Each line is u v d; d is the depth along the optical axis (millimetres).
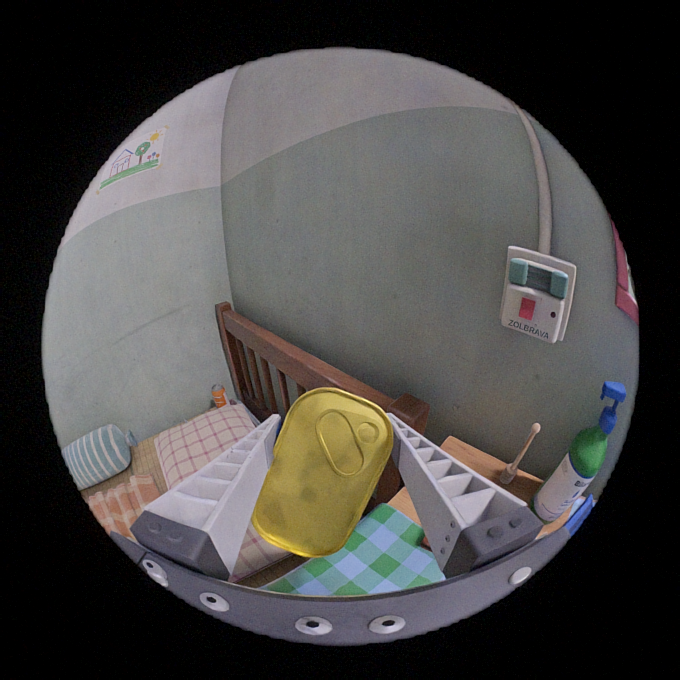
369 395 434
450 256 307
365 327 471
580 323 199
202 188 696
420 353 400
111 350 639
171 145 520
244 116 503
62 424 438
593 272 165
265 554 377
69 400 493
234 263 823
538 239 211
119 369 678
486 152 206
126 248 582
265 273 678
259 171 542
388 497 466
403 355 427
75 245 391
